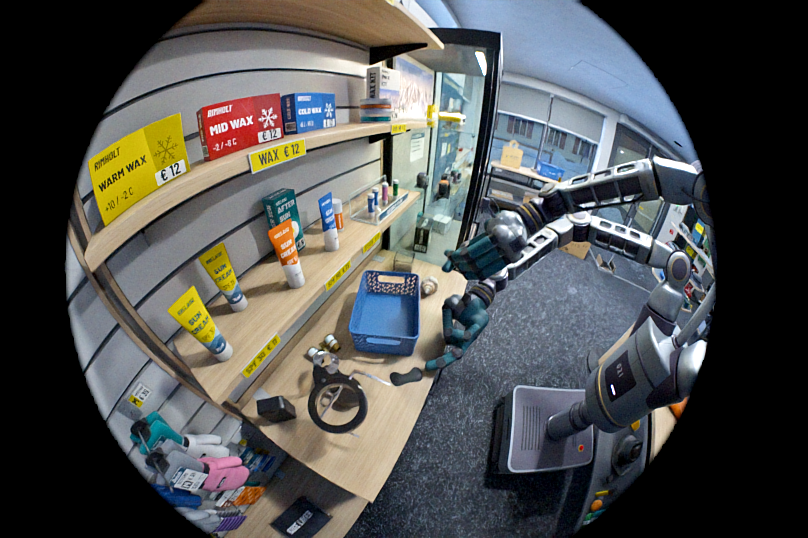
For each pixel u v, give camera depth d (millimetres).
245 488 385
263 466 486
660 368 258
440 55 616
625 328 1564
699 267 1443
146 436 136
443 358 588
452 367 1471
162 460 120
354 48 435
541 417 887
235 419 446
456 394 1309
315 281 417
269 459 517
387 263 1009
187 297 207
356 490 344
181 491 148
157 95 124
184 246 277
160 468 104
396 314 776
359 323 734
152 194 127
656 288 396
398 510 718
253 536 309
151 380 216
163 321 253
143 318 211
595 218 615
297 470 692
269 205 387
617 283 2166
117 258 154
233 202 350
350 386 395
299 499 539
